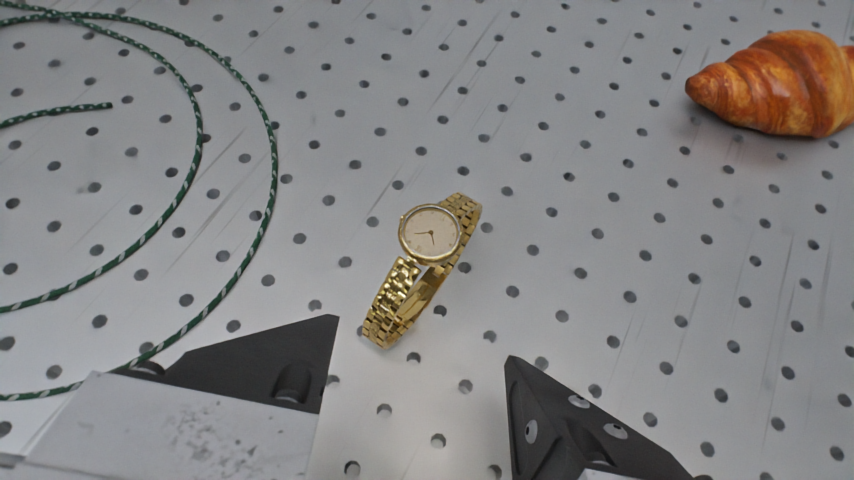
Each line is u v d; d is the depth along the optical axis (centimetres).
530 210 27.6
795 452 22.9
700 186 29.1
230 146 28.1
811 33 29.5
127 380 10.0
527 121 30.4
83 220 25.5
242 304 24.1
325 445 21.6
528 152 29.3
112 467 8.6
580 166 29.2
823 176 30.7
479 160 28.9
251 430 9.9
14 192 25.9
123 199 26.2
